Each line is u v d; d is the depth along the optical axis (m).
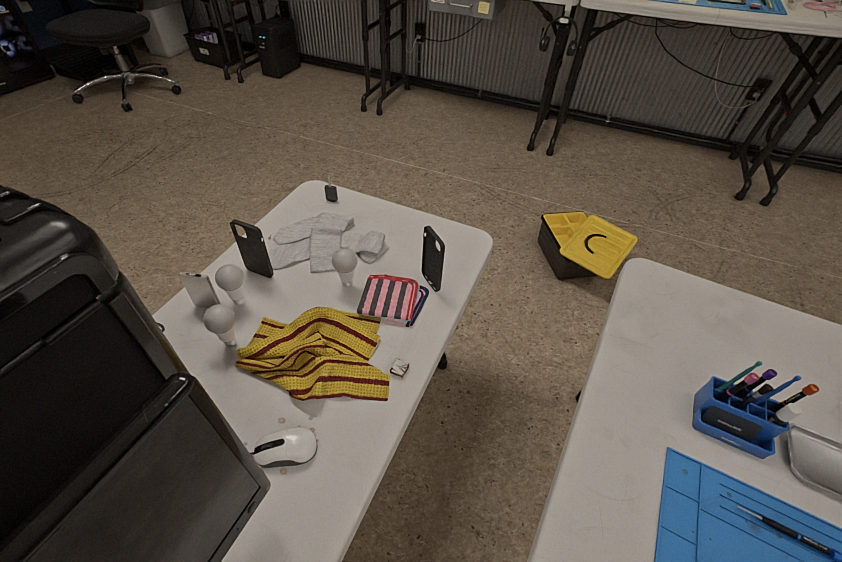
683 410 0.868
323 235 1.175
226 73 3.339
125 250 2.015
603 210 2.339
